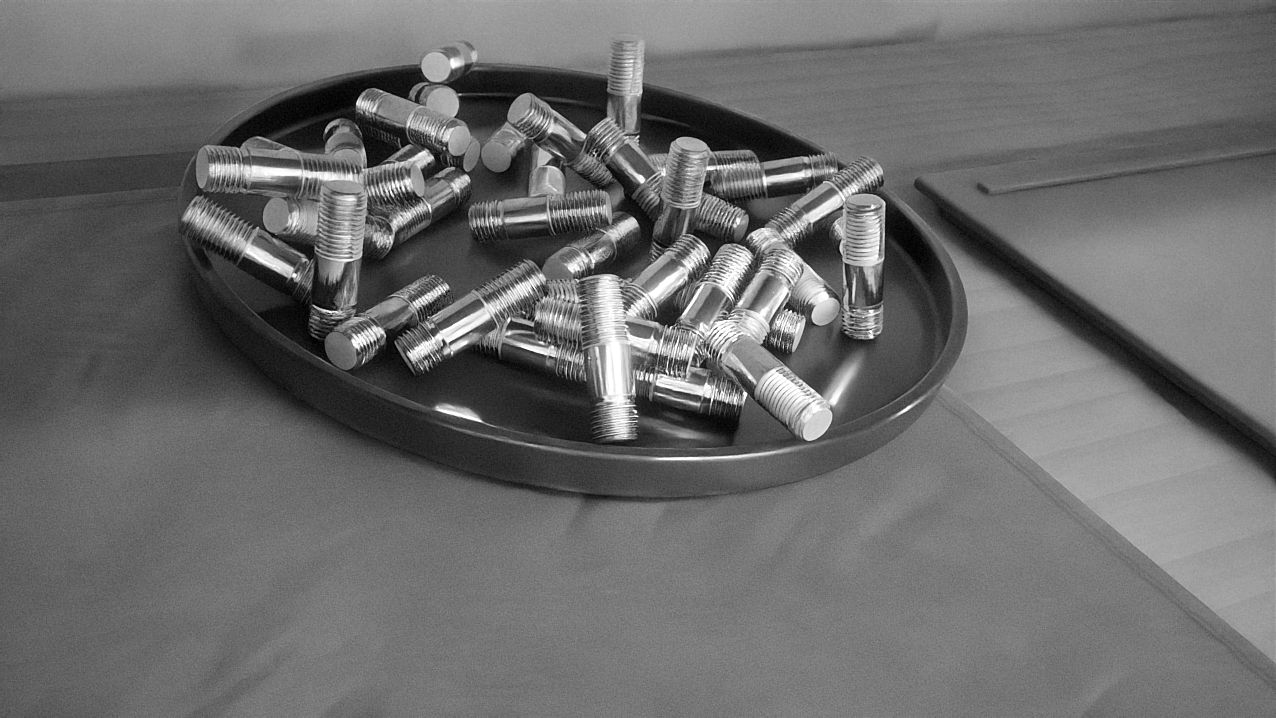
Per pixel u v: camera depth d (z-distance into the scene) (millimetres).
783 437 470
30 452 415
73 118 578
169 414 438
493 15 714
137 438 427
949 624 420
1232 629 440
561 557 415
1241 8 1002
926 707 392
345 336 453
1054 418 520
